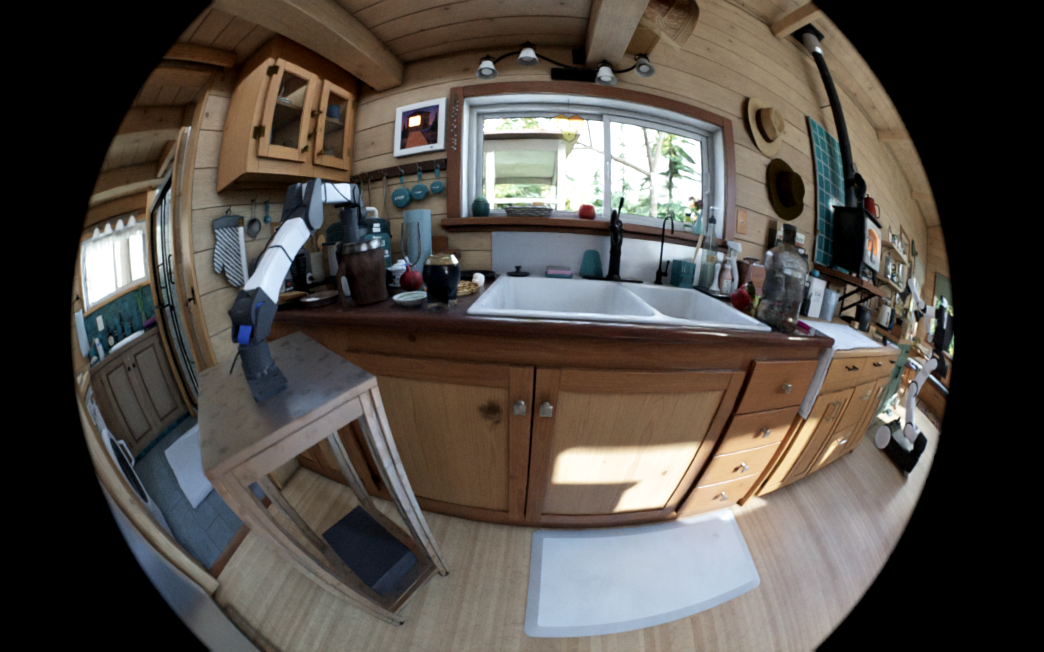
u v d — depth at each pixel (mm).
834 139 452
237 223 623
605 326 522
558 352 604
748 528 640
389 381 678
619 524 853
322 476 1002
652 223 1054
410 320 563
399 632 409
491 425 686
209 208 475
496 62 745
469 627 476
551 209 1005
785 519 571
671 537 742
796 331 497
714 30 476
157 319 679
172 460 529
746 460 655
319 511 807
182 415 891
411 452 774
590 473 720
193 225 417
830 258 776
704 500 744
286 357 415
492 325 545
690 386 576
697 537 701
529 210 996
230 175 460
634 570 643
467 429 702
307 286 878
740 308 685
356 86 820
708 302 805
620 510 788
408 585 519
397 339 642
